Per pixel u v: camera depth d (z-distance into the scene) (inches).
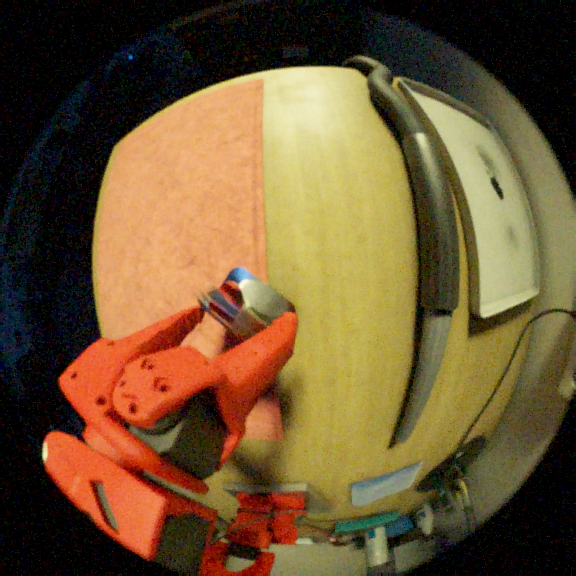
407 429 4.66
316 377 5.65
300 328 5.51
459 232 4.57
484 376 4.93
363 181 4.81
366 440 5.80
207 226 5.35
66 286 54.82
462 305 4.85
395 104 3.22
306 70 4.10
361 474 6.13
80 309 53.16
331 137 4.69
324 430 5.89
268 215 5.23
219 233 5.34
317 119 4.61
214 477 7.25
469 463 4.73
